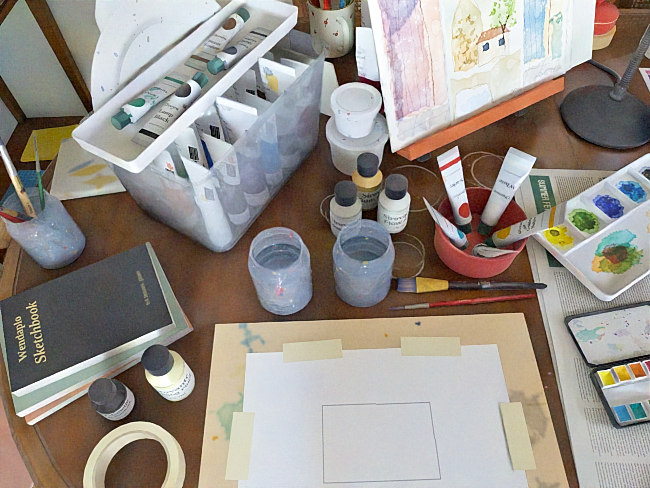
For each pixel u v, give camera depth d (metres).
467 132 0.724
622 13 0.980
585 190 0.699
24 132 1.657
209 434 0.537
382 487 0.500
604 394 0.548
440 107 0.710
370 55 0.707
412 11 0.622
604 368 0.563
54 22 1.397
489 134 0.795
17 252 0.695
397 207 0.646
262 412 0.548
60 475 0.526
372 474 0.508
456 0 0.644
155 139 0.535
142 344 0.585
